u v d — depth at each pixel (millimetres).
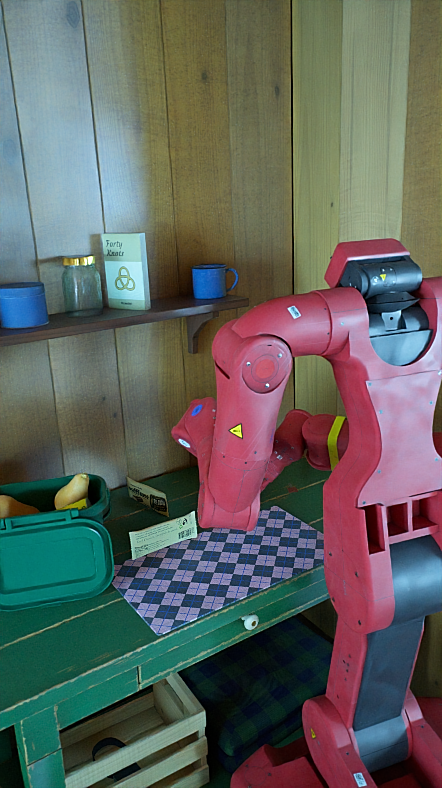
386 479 1039
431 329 1035
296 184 1818
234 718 1563
